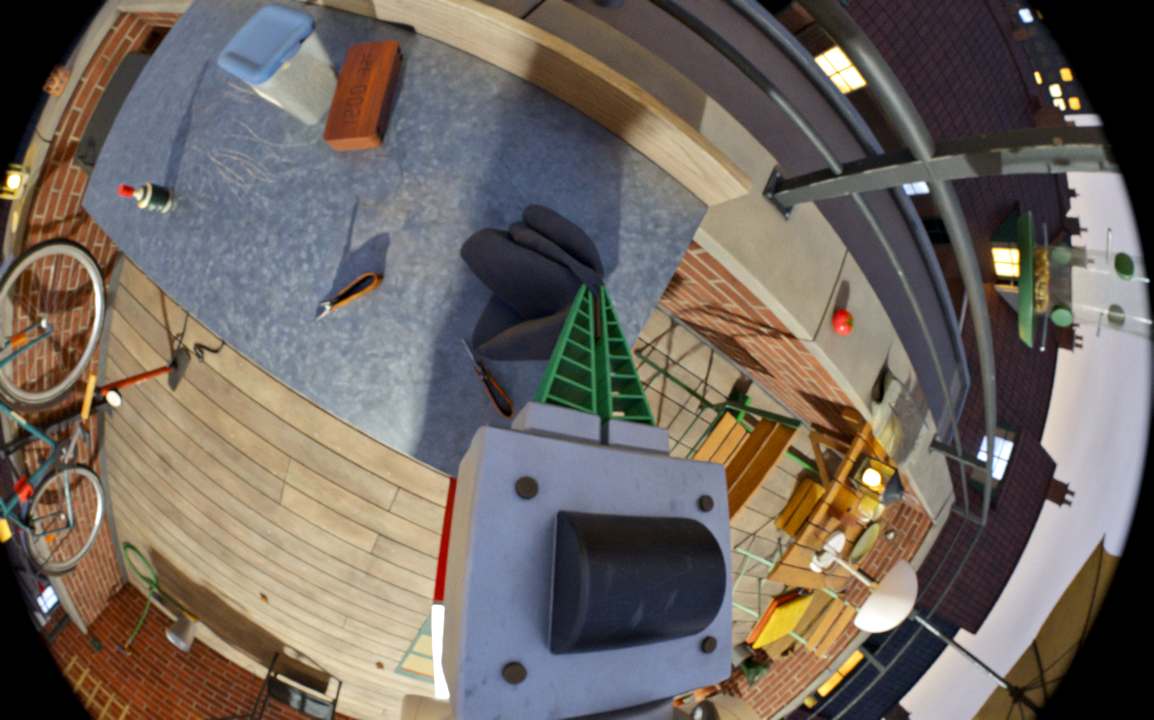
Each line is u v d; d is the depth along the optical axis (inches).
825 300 25.52
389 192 14.06
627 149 15.99
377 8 10.37
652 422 5.52
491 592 2.91
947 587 43.59
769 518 71.85
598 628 2.57
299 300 13.98
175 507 40.75
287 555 48.85
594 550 2.92
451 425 16.79
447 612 3.60
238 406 42.75
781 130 54.09
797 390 47.29
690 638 3.33
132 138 7.60
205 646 44.87
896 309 71.85
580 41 17.49
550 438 3.99
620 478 4.08
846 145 58.55
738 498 27.33
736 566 72.94
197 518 42.65
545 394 5.00
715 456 40.86
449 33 11.83
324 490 48.75
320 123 12.32
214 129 10.31
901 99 8.07
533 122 14.79
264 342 13.83
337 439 47.95
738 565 73.05
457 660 2.48
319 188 13.14
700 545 3.37
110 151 6.80
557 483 3.75
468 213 15.10
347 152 13.10
